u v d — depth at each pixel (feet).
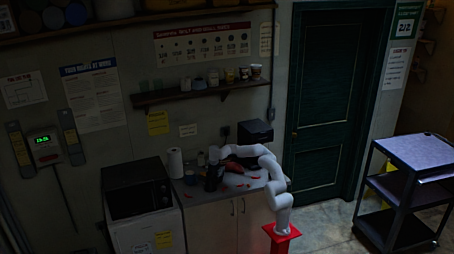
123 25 6.808
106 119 8.580
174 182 9.244
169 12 6.577
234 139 10.085
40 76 7.432
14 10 5.842
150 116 8.897
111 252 11.296
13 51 6.931
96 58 7.594
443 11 11.766
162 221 8.640
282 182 7.765
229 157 9.624
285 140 10.553
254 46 8.508
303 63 9.551
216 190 8.854
